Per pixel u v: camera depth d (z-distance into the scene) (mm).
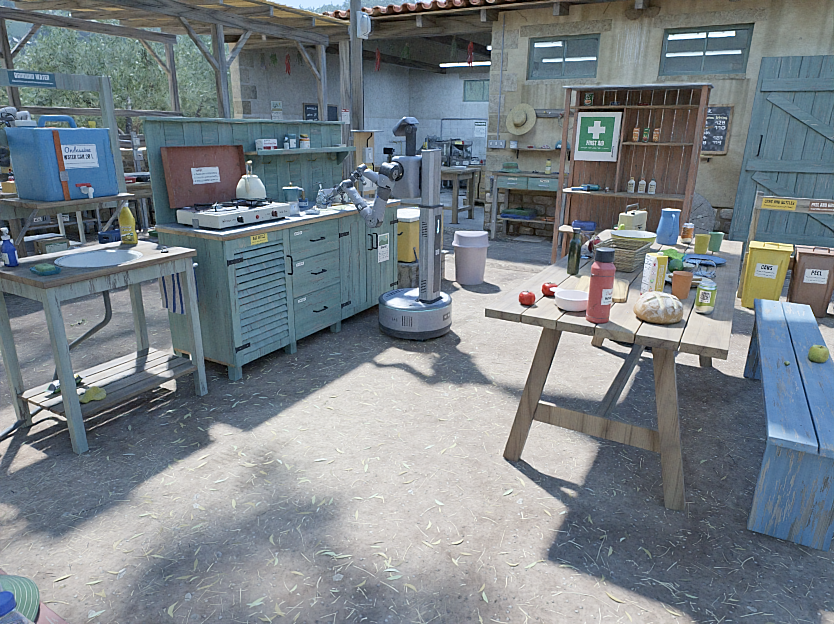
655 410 2996
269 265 3319
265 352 3410
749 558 1964
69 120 2580
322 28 7064
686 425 2848
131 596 1776
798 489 1985
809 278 4476
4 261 2482
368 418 2882
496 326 4243
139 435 2696
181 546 1987
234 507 2192
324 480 2371
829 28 5750
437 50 13701
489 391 3191
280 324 3485
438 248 3845
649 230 5293
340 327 4096
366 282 4241
